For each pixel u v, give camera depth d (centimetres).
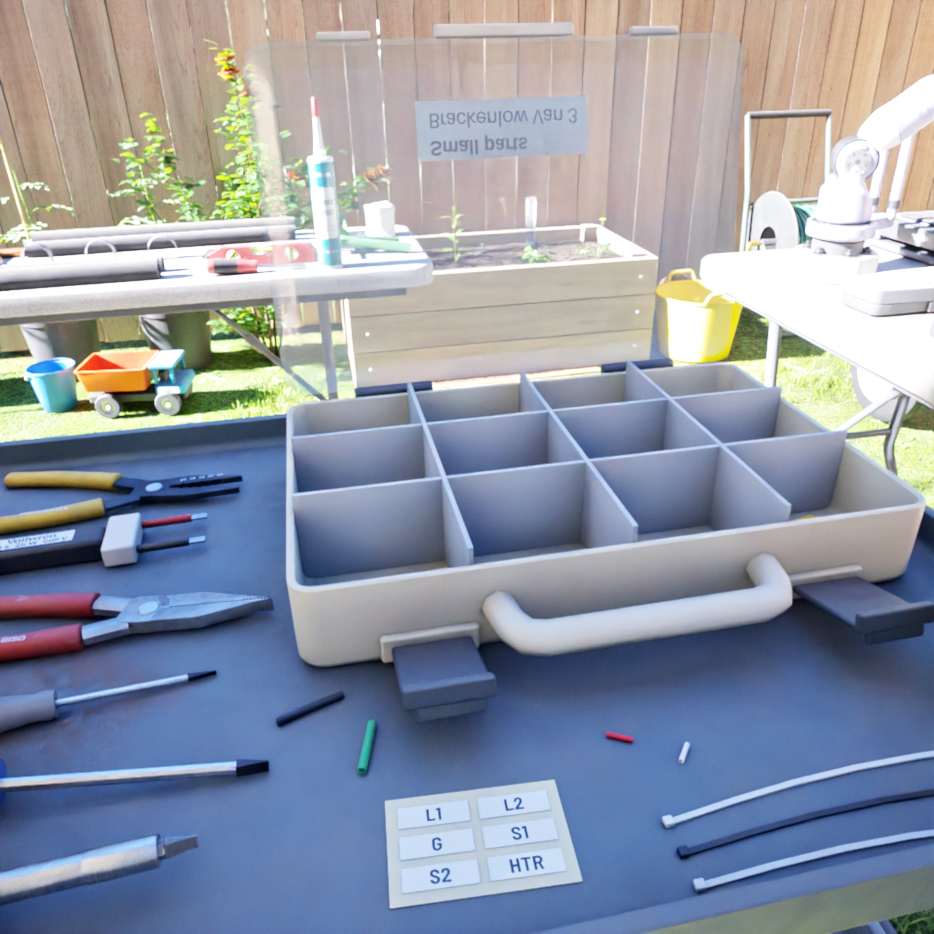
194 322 309.5
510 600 39.6
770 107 355.1
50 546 48.5
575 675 39.8
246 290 157.5
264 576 47.9
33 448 60.6
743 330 351.5
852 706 37.5
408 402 59.3
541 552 48.9
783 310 137.0
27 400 295.2
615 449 56.2
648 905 29.0
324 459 51.9
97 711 38.2
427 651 38.6
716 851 30.9
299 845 31.5
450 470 54.2
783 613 43.8
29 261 173.4
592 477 46.1
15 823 32.7
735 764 34.7
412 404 56.7
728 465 47.7
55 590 47.1
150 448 62.6
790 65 348.3
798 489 51.4
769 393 56.7
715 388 64.7
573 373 306.5
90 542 49.0
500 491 46.8
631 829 31.9
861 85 358.8
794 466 50.5
